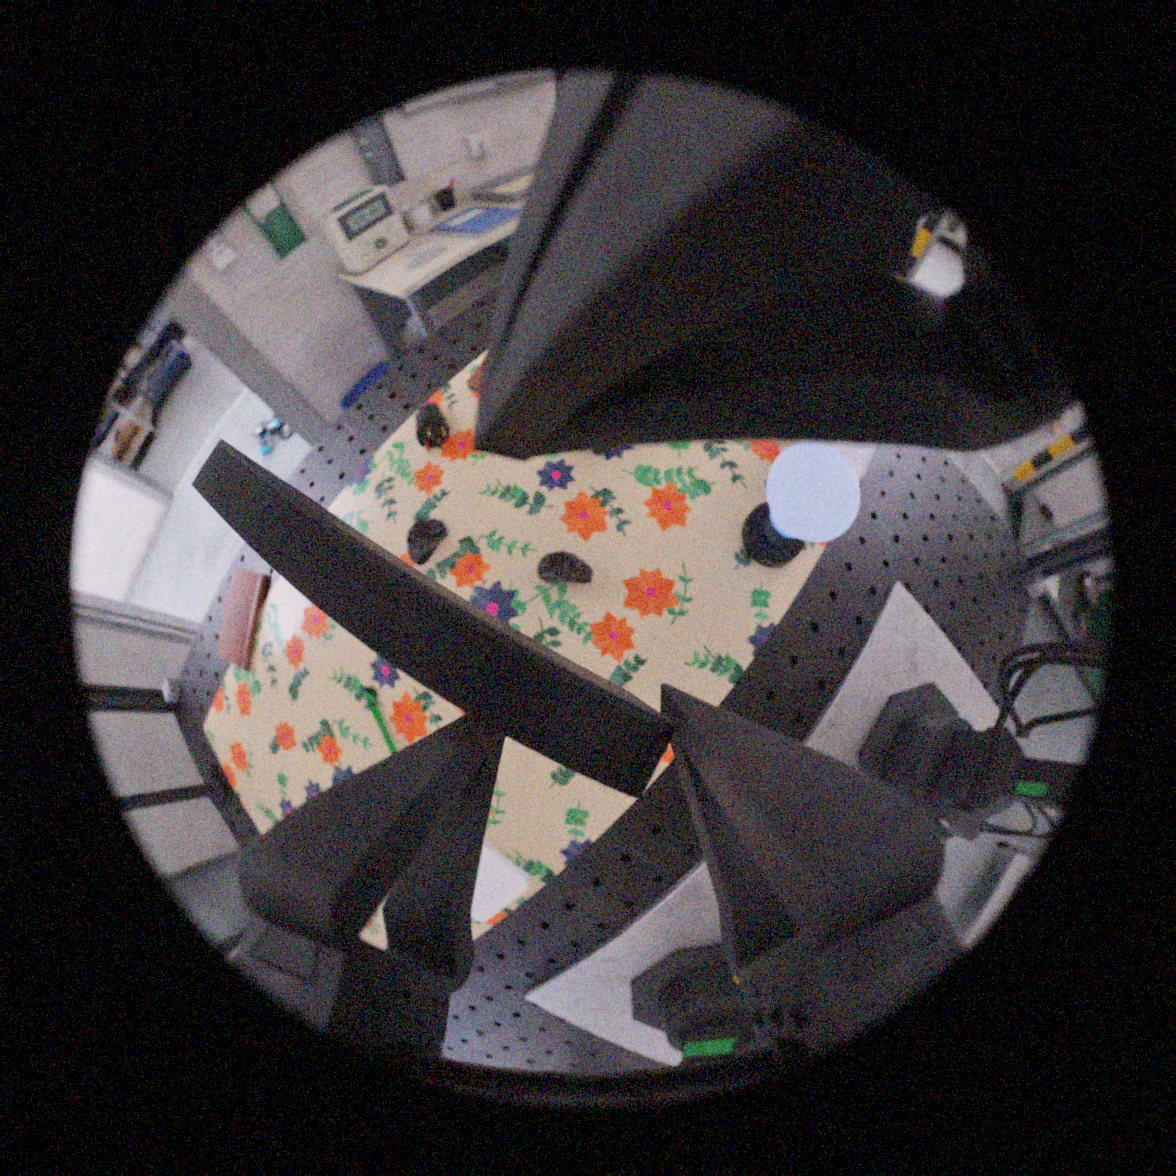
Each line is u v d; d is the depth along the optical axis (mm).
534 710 74
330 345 975
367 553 75
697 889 355
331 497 522
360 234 615
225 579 509
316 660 462
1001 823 864
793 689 422
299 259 624
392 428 542
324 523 75
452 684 73
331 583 73
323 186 486
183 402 1913
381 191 541
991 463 1277
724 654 437
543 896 379
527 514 489
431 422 478
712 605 450
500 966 348
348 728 438
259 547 72
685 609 451
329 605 72
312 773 424
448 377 558
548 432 50
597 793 409
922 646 400
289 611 482
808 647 432
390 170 576
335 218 518
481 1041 300
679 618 449
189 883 963
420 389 557
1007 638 399
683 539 470
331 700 448
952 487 468
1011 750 199
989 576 427
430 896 58
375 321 1018
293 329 799
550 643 451
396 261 729
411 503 505
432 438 500
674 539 471
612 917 367
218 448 74
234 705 452
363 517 507
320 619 475
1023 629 398
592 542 475
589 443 52
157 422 1944
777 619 441
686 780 82
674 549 468
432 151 605
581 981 325
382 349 1185
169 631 925
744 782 52
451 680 73
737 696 425
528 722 74
